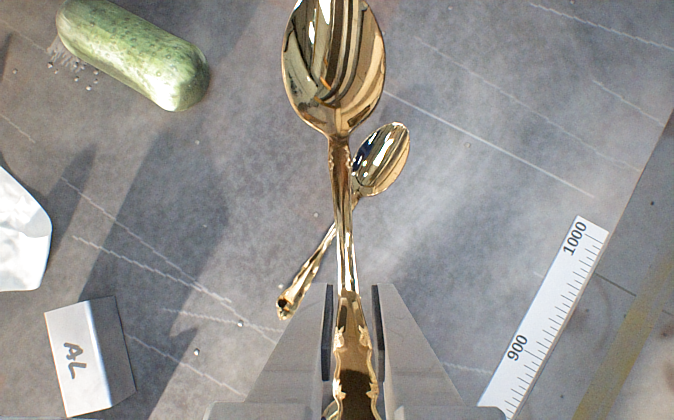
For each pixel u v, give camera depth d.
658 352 1.128
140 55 0.338
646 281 1.148
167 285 0.371
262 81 0.380
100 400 0.327
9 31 0.411
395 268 0.354
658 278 1.146
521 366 0.337
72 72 0.399
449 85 0.364
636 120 0.347
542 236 0.345
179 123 0.384
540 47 0.360
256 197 0.371
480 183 0.354
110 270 0.377
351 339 0.135
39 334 0.378
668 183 1.166
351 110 0.164
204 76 0.354
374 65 0.167
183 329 0.366
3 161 0.398
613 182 0.344
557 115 0.353
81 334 0.333
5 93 0.405
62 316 0.336
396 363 0.099
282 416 0.078
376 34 0.169
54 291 0.381
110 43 0.343
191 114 0.384
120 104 0.391
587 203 0.344
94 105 0.394
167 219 0.377
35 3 0.411
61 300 0.379
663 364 1.125
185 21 0.393
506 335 0.341
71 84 0.398
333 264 0.359
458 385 0.341
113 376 0.339
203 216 0.374
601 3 0.358
